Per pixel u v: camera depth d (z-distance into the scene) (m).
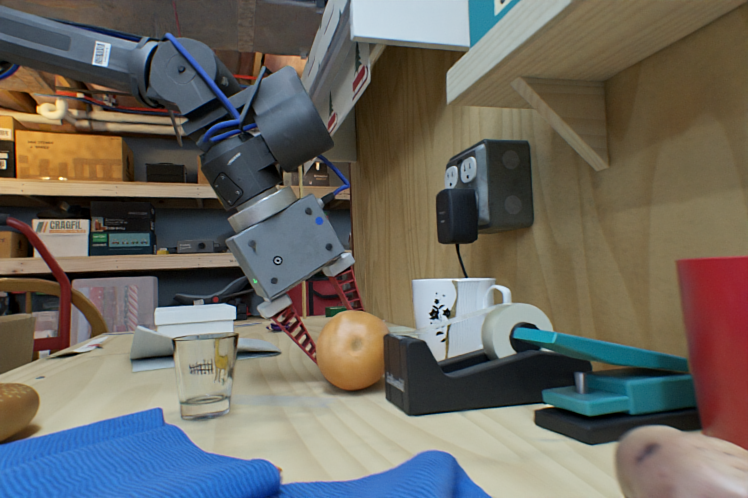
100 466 0.238
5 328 1.050
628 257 0.453
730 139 0.371
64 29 0.451
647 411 0.310
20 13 0.458
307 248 0.451
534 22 0.376
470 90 0.479
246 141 0.432
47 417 0.412
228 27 2.343
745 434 0.239
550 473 0.249
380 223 1.146
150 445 0.264
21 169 3.736
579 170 0.510
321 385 0.464
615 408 0.301
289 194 0.452
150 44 0.449
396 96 1.029
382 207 1.130
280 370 0.553
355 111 1.344
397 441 0.300
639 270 0.442
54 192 3.749
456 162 0.626
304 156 0.445
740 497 0.142
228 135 0.440
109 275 4.361
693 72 0.397
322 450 0.290
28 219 4.242
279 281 0.441
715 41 0.384
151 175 4.001
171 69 0.431
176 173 4.039
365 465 0.264
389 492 0.180
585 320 0.506
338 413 0.366
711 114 0.383
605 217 0.478
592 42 0.396
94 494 0.215
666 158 0.416
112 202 3.865
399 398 0.367
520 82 0.457
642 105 0.438
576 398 0.302
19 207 4.234
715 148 0.380
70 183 3.780
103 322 1.554
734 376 0.240
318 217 0.456
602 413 0.297
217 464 0.242
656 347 0.429
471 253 0.727
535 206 0.580
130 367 0.634
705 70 0.389
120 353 0.778
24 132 3.761
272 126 0.428
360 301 0.489
